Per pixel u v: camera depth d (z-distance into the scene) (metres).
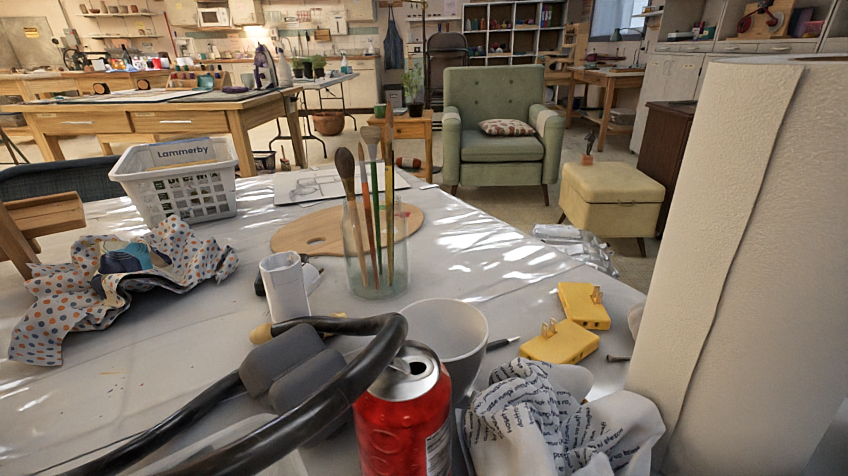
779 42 2.228
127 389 0.389
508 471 0.243
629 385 0.325
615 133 3.944
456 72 3.018
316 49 6.920
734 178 0.212
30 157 4.491
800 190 0.193
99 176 1.016
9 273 0.606
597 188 1.898
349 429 0.340
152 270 0.506
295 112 2.702
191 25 6.581
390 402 0.231
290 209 0.815
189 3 6.444
